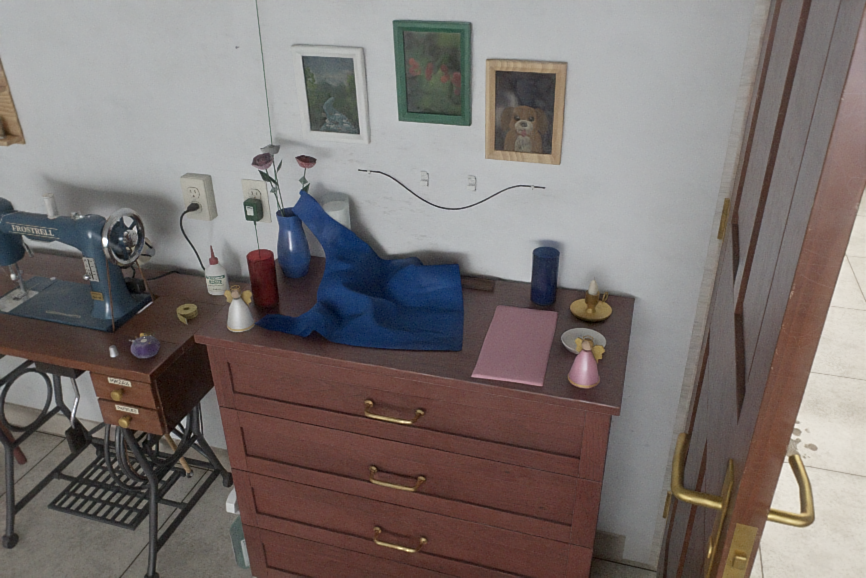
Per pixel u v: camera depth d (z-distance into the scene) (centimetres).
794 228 70.0
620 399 133.2
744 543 82.3
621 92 146.5
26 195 208.8
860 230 395.1
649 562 203.6
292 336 153.5
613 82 146.0
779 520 85.3
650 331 169.9
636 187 154.7
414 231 176.1
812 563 203.8
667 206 154.7
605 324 155.8
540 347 148.0
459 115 158.2
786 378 71.3
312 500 171.1
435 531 164.7
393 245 179.8
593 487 143.8
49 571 205.3
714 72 139.6
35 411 255.0
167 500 213.9
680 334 167.9
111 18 173.3
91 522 221.0
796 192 72.0
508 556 161.4
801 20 90.1
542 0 142.7
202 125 179.8
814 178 64.0
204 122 179.2
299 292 170.1
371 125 166.3
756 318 89.6
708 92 141.6
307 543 179.4
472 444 147.9
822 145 62.7
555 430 140.9
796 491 227.8
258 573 191.6
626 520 199.2
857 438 248.8
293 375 154.9
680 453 94.3
